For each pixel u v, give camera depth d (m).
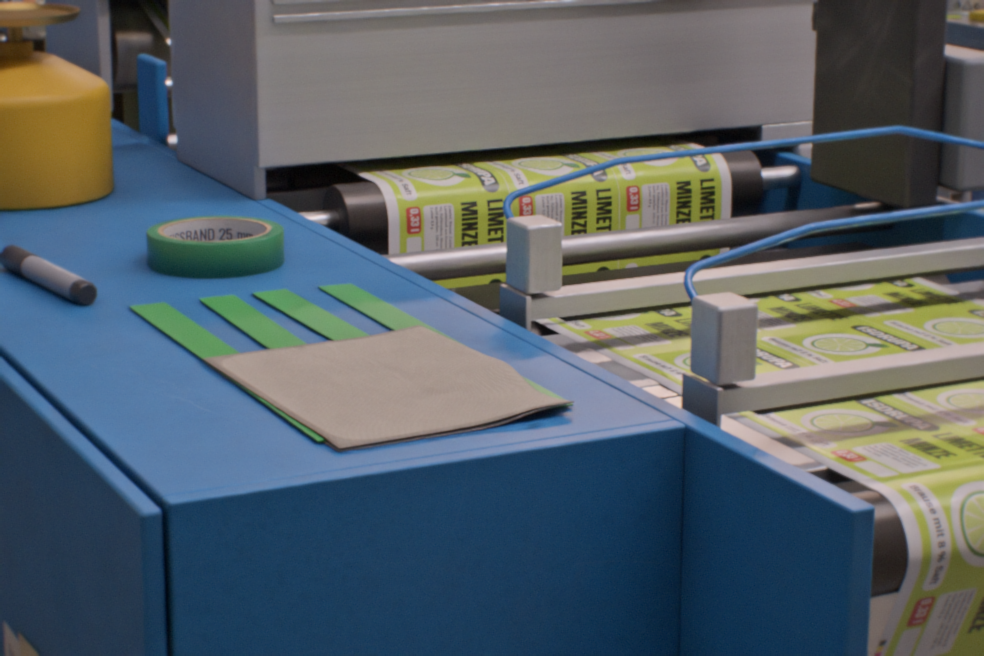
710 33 2.014
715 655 1.270
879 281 1.642
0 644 1.459
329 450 1.223
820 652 1.173
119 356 1.403
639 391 1.333
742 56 2.035
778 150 2.097
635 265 1.965
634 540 1.273
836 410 1.417
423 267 1.735
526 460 1.228
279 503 1.167
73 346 1.426
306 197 1.936
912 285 1.735
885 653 1.293
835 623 1.157
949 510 1.263
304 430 1.248
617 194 1.940
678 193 1.967
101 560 1.214
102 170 1.863
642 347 1.559
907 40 1.803
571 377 1.362
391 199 1.852
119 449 1.223
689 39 2.006
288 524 1.172
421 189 1.868
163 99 2.126
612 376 1.364
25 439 1.337
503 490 1.226
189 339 1.433
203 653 1.168
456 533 1.219
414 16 1.882
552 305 1.521
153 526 1.141
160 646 1.158
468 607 1.234
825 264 1.615
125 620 1.184
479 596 1.235
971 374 1.386
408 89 1.895
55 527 1.296
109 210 1.826
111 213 1.815
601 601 1.273
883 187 1.854
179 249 1.600
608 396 1.323
